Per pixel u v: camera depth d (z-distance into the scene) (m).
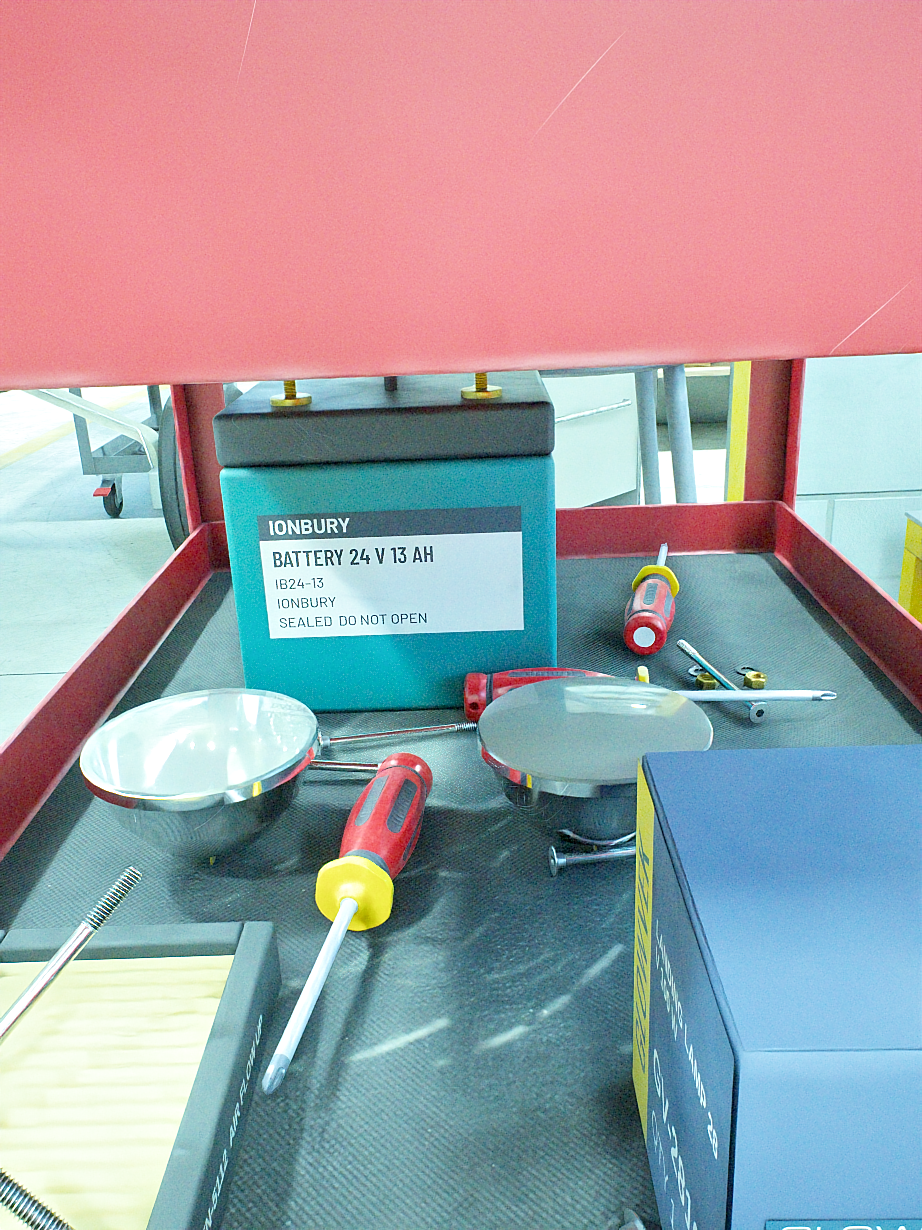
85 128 0.109
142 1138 0.322
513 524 0.599
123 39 0.106
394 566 0.608
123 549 2.795
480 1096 0.359
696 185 0.110
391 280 0.114
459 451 0.585
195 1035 0.358
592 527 0.911
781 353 0.116
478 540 0.602
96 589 2.486
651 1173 0.327
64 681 0.597
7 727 1.799
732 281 0.113
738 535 0.912
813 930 0.238
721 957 0.231
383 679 0.634
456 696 0.637
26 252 0.113
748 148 0.109
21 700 1.902
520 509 0.596
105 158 0.110
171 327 0.115
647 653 0.702
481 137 0.109
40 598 2.440
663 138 0.109
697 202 0.111
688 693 0.607
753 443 0.888
